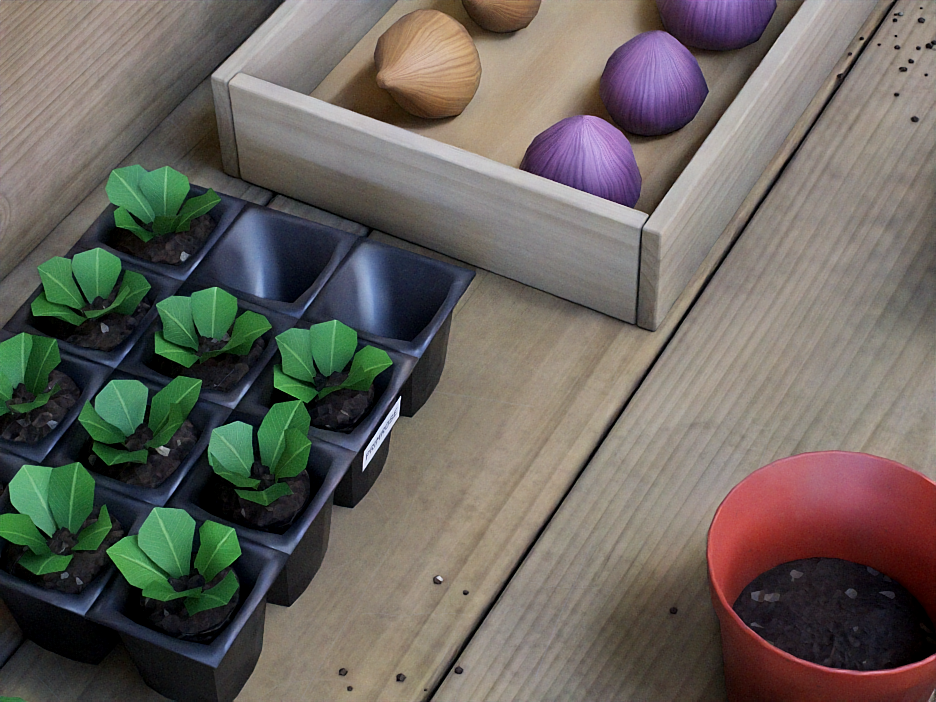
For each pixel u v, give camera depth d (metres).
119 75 0.869
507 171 0.805
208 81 0.935
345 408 0.732
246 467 0.708
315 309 0.764
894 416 0.786
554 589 0.731
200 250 0.787
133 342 0.753
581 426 0.785
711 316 0.825
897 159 0.890
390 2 0.959
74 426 0.725
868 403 0.791
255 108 0.850
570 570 0.737
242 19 0.945
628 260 0.798
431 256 0.852
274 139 0.857
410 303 0.795
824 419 0.785
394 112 0.907
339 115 0.831
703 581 0.732
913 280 0.837
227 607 0.672
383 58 0.873
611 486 0.764
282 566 0.681
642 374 0.807
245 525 0.700
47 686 0.706
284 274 0.816
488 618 0.723
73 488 0.690
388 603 0.728
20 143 0.822
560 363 0.808
